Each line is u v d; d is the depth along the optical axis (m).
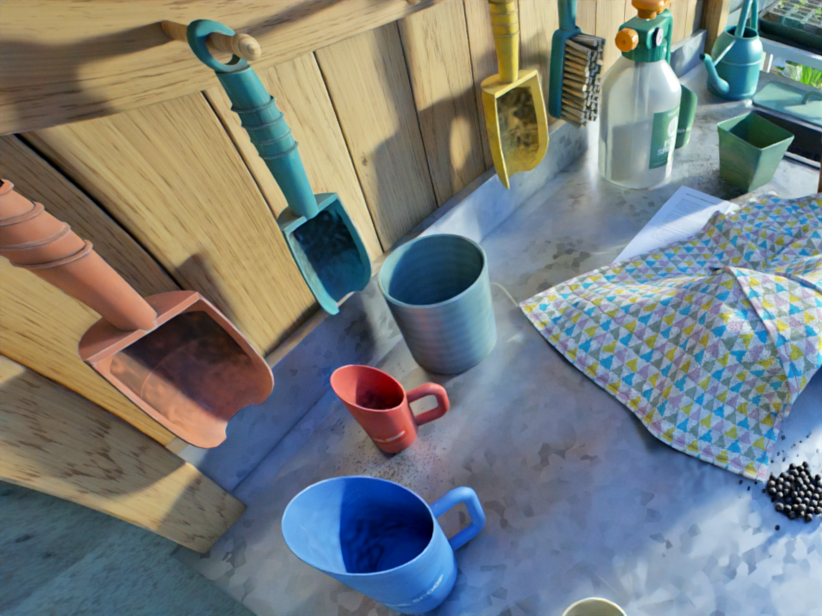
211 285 0.357
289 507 0.291
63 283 0.239
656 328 0.547
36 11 0.235
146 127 0.287
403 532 0.417
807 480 0.510
